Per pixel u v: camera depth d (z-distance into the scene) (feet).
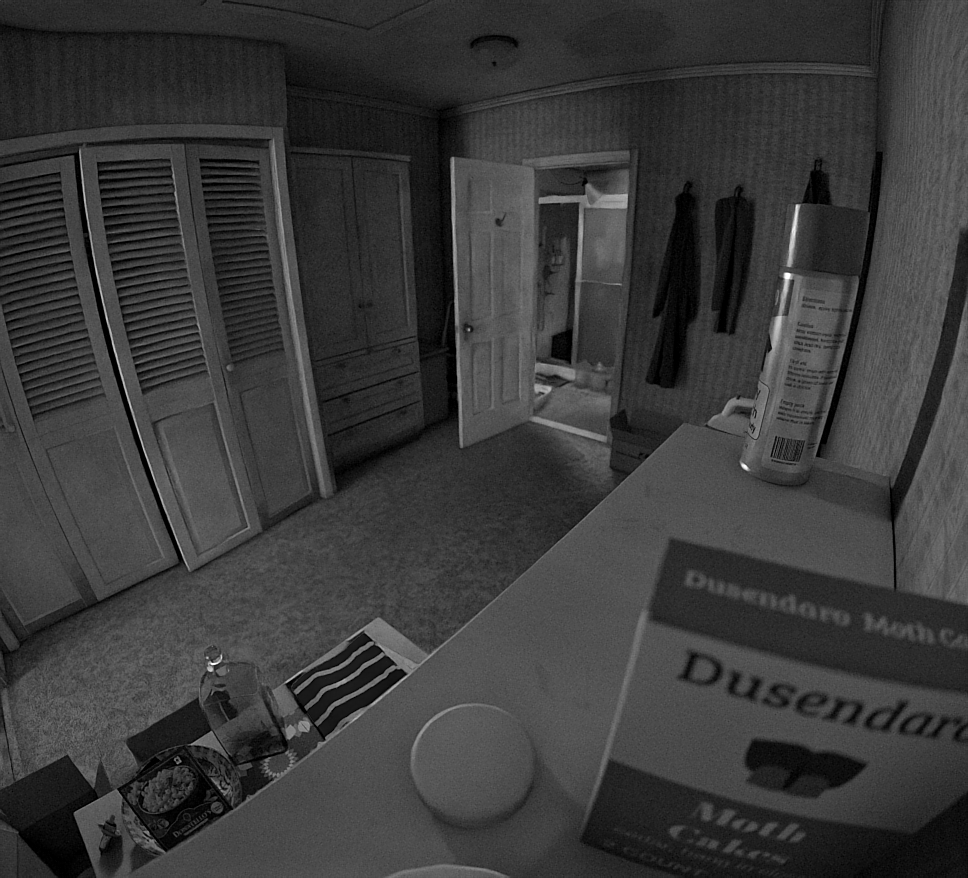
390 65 7.676
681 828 0.382
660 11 5.243
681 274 8.702
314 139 9.120
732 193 7.861
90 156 4.538
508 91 9.597
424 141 11.322
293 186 7.120
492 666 0.747
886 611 0.283
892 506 1.126
